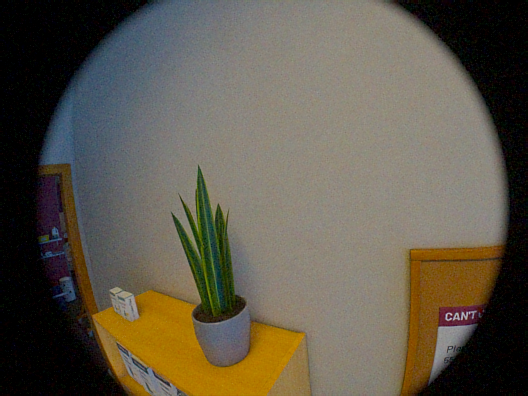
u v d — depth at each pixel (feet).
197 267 1.644
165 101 2.546
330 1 1.418
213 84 2.108
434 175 1.270
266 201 1.952
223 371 1.523
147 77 2.715
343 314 1.702
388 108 1.357
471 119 1.105
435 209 1.290
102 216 4.085
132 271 3.620
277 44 1.698
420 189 1.324
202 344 1.545
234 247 2.230
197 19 2.129
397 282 1.461
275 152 1.842
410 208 1.369
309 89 1.618
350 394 1.741
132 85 2.946
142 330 2.141
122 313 2.410
